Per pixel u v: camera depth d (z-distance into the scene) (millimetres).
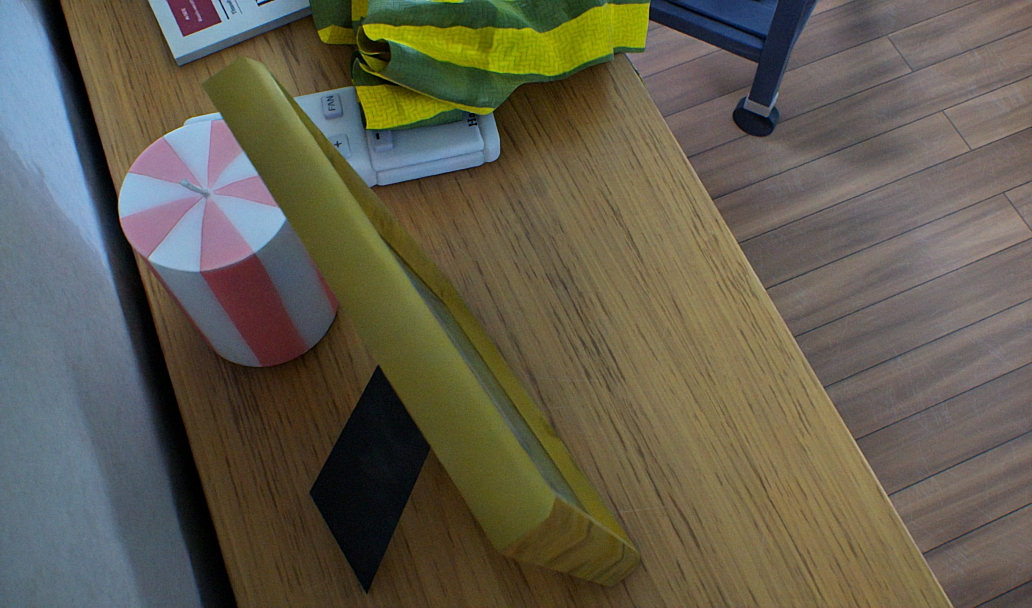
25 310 353
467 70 490
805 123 1655
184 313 442
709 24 1486
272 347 458
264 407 467
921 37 1726
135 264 575
